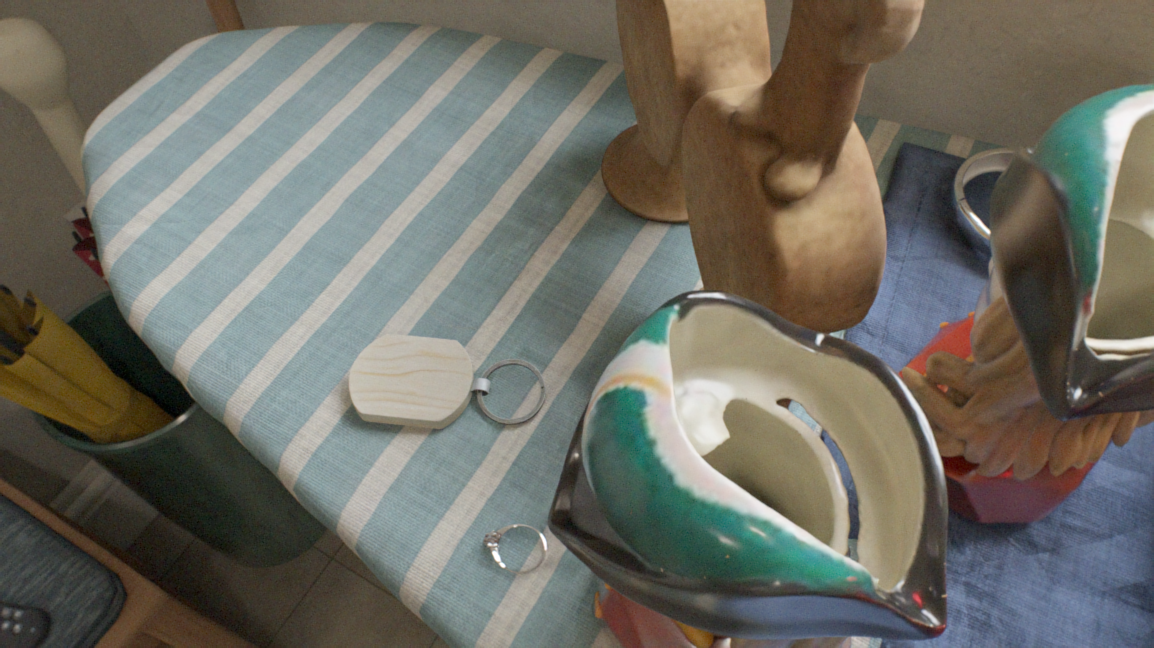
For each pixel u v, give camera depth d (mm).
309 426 332
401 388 330
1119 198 240
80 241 733
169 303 366
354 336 355
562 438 327
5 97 817
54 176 899
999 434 253
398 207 393
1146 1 378
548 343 351
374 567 308
